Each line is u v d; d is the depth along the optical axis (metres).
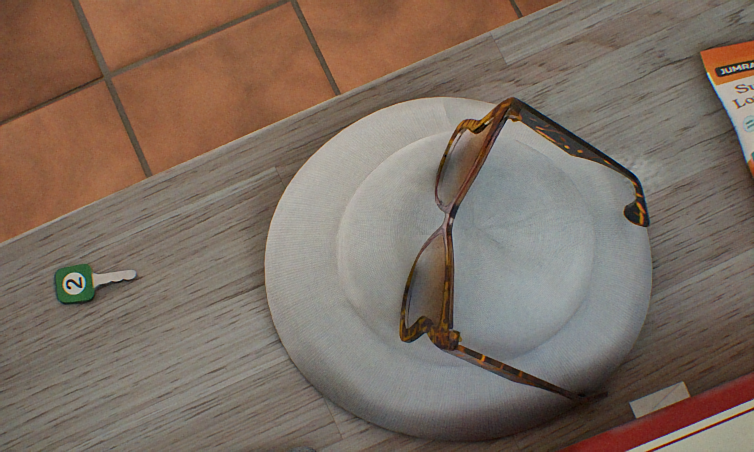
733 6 1.051
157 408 0.965
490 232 0.909
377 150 0.973
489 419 0.950
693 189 1.011
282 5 1.935
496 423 0.953
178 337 0.979
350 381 0.952
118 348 0.976
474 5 1.933
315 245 0.955
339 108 1.026
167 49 1.916
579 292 0.917
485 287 0.897
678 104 1.029
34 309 0.984
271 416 0.964
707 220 1.004
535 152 0.936
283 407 0.966
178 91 1.897
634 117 1.026
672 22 1.047
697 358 0.976
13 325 0.980
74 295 0.983
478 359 0.852
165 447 0.957
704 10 1.050
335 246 0.948
